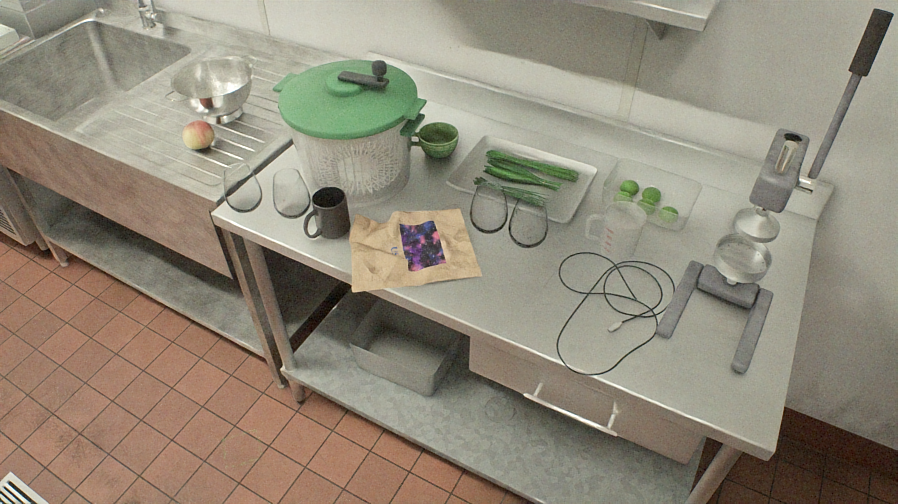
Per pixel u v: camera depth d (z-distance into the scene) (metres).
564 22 1.567
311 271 2.381
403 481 1.997
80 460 2.029
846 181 1.455
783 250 1.455
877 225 1.481
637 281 1.388
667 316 1.286
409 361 2.075
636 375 1.213
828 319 1.719
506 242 1.477
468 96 1.830
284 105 1.446
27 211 2.509
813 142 1.439
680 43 1.455
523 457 1.834
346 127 1.380
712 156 1.567
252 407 2.188
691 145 1.584
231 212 1.554
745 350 1.223
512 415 1.934
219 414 2.166
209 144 1.742
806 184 1.029
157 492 1.958
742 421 1.137
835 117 0.973
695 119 1.555
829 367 1.820
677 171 1.645
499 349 1.321
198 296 2.291
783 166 0.996
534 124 1.778
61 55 2.334
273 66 2.088
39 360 2.317
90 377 2.267
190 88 1.864
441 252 1.436
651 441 1.264
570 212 1.538
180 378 2.270
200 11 2.199
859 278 1.593
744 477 1.991
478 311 1.329
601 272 1.408
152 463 2.029
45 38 2.268
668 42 1.468
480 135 1.784
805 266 1.418
